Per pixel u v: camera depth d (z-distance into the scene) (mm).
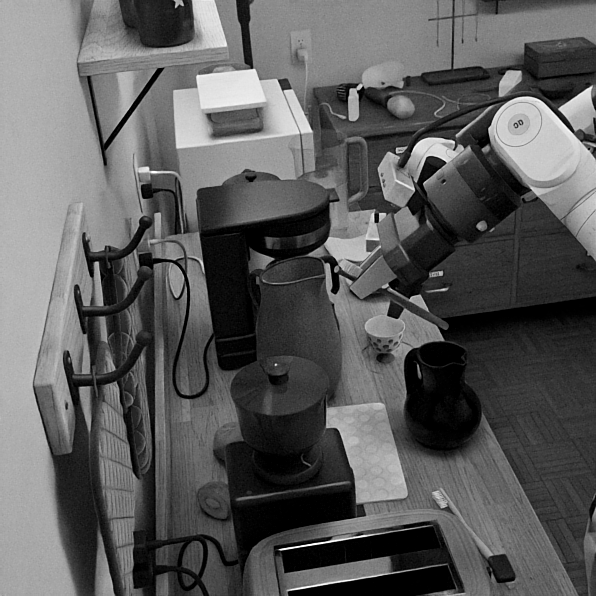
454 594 879
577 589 2212
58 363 681
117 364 894
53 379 657
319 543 950
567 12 3087
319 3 2948
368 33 3022
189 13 1180
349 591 912
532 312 3322
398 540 965
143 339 703
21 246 680
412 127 2700
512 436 2726
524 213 2929
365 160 1956
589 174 875
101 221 1196
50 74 931
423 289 2995
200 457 1375
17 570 545
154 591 1232
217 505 1242
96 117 1281
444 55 3099
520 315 3311
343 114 2811
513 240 2975
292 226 1454
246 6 2523
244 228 1432
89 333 959
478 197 940
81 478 799
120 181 1538
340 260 1842
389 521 971
